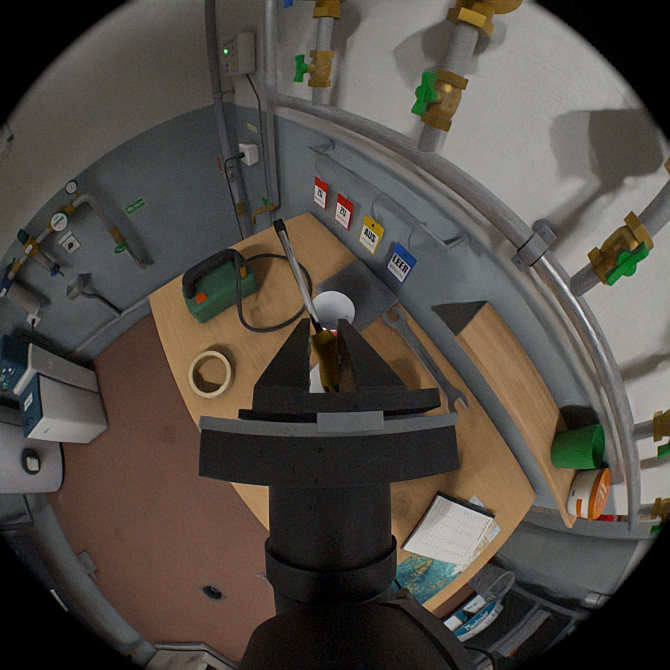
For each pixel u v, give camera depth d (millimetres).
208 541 828
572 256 166
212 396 389
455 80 98
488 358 285
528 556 528
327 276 552
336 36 170
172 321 466
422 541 310
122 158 517
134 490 861
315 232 612
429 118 149
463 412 444
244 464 64
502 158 178
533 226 195
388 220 432
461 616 489
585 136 64
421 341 506
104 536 591
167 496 906
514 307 290
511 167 176
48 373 602
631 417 79
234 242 1477
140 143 528
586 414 204
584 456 153
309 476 64
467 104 158
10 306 337
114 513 728
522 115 114
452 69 90
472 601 568
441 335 490
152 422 1082
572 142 84
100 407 999
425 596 243
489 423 436
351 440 71
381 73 200
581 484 169
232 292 450
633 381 109
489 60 82
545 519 665
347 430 69
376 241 413
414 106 131
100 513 680
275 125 504
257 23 189
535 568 401
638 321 94
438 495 356
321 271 557
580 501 148
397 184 354
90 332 1014
